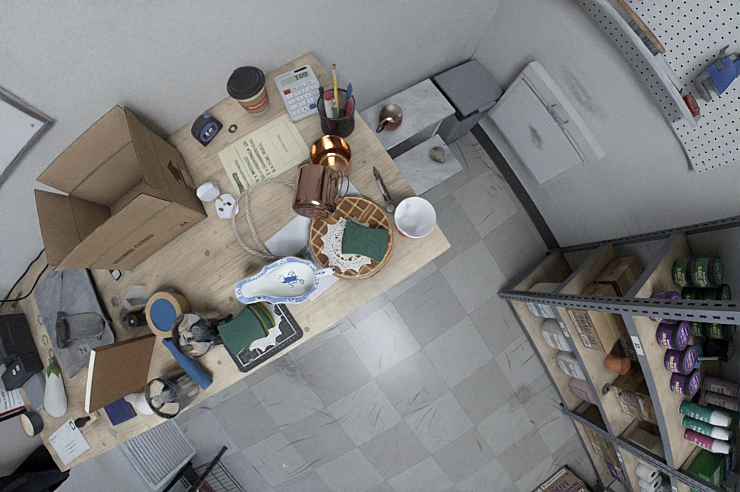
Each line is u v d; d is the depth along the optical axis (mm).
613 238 1097
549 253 1599
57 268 378
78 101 395
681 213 711
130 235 493
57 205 445
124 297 615
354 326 1511
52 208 429
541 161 1224
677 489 592
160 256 634
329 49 757
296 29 619
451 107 1147
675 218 744
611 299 755
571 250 1423
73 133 441
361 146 688
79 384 572
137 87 480
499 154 1572
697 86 436
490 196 1630
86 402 385
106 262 509
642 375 920
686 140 570
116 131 462
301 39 661
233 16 482
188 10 406
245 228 652
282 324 627
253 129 682
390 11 722
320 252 615
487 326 1539
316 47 721
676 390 615
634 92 674
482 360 1515
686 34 401
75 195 508
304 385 1459
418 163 1371
